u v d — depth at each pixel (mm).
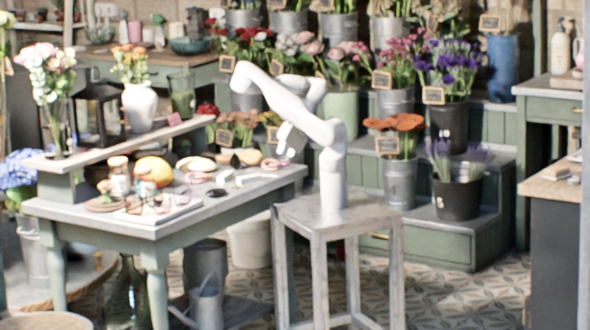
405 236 5719
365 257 5834
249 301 4875
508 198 5745
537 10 5894
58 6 7731
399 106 5975
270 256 5769
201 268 4738
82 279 4832
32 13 8068
